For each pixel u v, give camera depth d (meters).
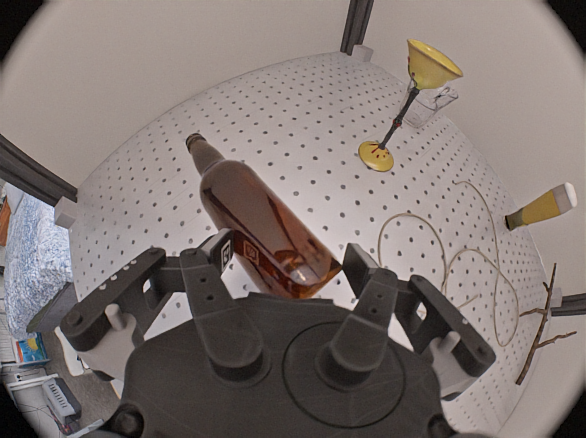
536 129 0.116
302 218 0.190
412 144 0.238
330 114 0.246
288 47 0.279
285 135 0.227
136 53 0.128
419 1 0.135
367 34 0.282
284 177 0.207
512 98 0.131
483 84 0.166
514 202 0.224
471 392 0.115
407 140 0.240
